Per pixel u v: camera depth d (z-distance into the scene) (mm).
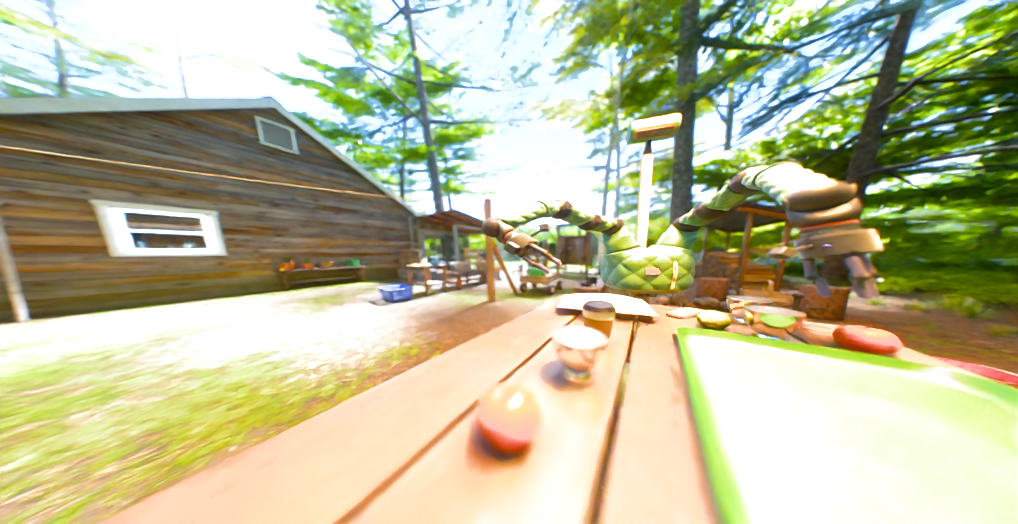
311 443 197
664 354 359
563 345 269
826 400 243
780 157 5343
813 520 136
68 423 896
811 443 189
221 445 784
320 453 187
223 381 1184
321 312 2581
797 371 302
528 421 180
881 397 247
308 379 1194
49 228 2604
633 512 142
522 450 187
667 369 313
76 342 1752
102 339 1811
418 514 142
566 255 7936
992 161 4060
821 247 364
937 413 222
